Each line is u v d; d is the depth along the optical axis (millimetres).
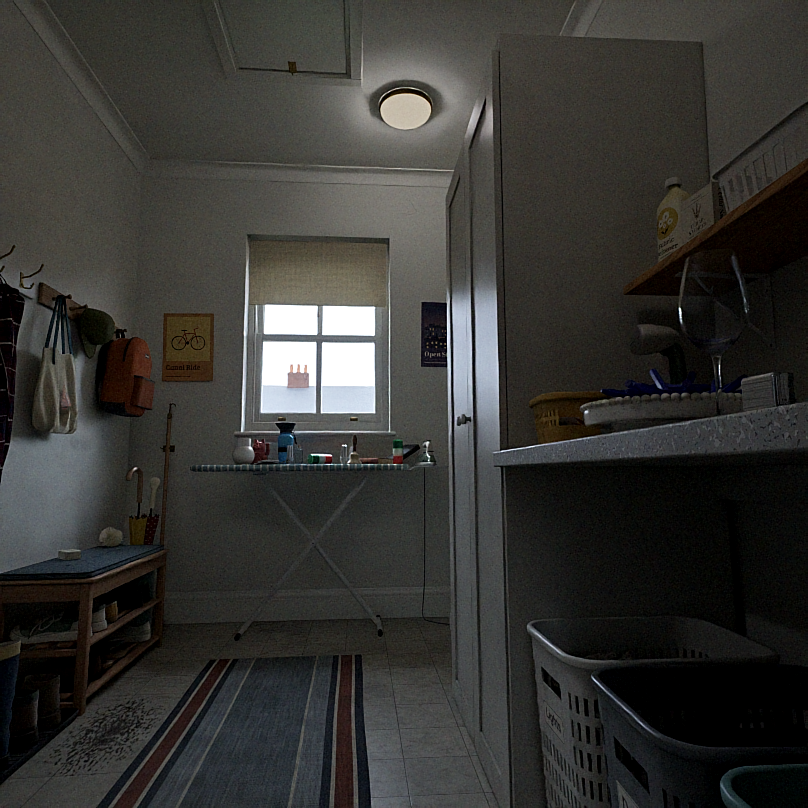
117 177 3268
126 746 1833
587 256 1540
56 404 2400
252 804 1499
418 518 3504
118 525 3291
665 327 1296
